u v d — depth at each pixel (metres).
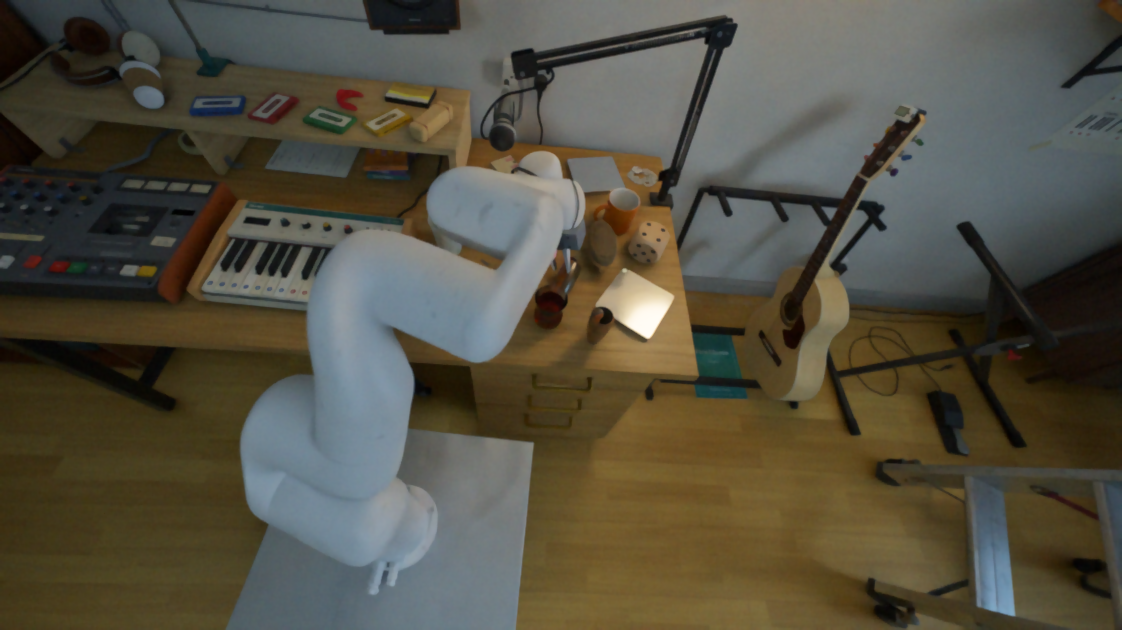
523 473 0.782
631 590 1.301
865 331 1.926
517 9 0.991
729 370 1.743
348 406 0.355
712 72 0.877
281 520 0.459
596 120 1.235
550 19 1.008
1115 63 1.066
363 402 0.357
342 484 0.404
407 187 1.130
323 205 1.067
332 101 1.040
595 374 0.917
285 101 1.004
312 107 1.020
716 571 1.352
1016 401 1.806
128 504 1.297
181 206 0.938
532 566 1.309
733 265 1.805
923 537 1.473
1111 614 1.405
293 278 0.892
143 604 1.178
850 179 1.392
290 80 1.069
